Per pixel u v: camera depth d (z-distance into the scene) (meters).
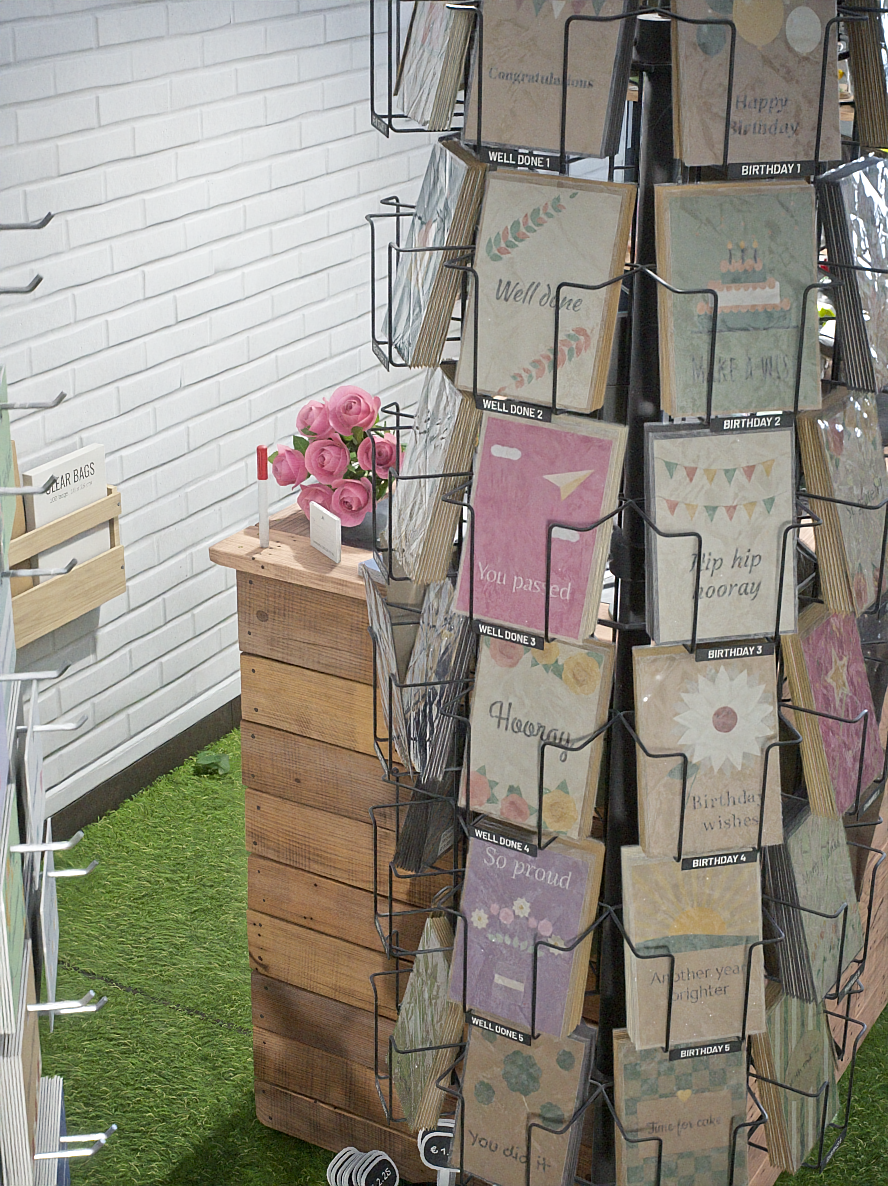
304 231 3.894
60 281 3.281
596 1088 2.034
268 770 2.589
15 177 3.136
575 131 1.465
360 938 2.607
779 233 1.522
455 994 1.809
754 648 1.603
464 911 1.798
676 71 1.454
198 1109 2.887
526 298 1.550
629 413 1.766
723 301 1.518
